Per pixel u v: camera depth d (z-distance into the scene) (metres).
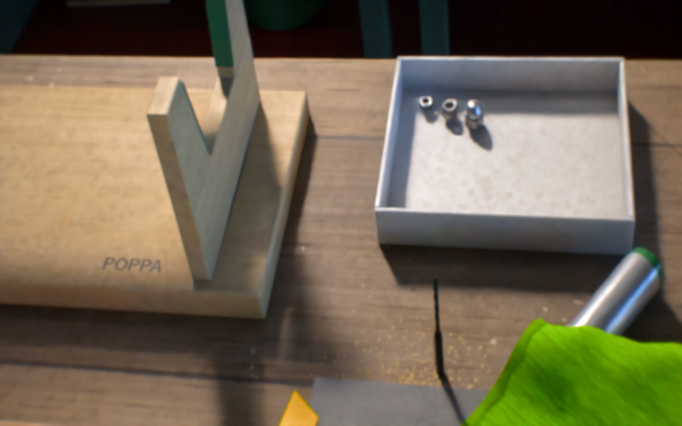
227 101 0.382
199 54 1.820
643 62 0.430
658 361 0.309
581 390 0.317
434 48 1.654
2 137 0.433
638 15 1.733
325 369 0.351
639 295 0.339
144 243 0.383
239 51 0.395
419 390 0.339
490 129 0.413
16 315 0.385
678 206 0.378
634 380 0.309
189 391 0.352
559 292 0.359
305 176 0.413
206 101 0.432
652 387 0.307
